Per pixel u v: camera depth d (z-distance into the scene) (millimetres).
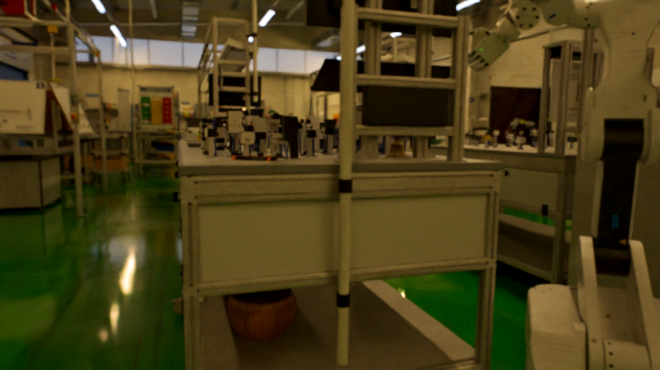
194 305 1259
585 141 1587
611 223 1594
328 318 1950
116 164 8211
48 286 2871
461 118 1477
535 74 11163
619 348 1348
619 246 1598
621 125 1544
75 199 6312
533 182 2731
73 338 2171
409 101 1401
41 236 4170
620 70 1545
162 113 9284
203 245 1264
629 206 1565
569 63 2488
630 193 1558
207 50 5329
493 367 1953
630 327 1511
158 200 6318
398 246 1458
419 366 1564
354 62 1341
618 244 1598
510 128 6735
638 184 2011
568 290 1814
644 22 1522
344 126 1285
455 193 1484
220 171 1234
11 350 2047
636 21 1530
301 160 1469
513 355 2060
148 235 4261
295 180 1315
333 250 1389
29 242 3950
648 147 1503
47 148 5924
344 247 1325
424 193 1448
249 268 1312
